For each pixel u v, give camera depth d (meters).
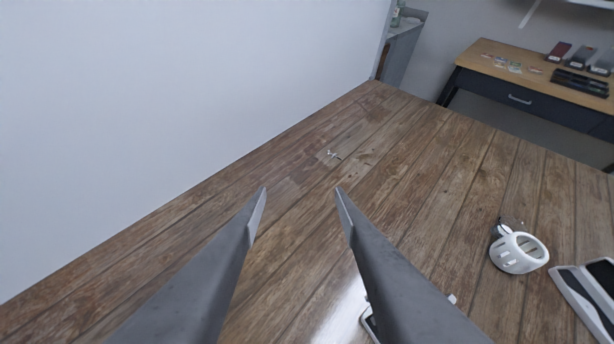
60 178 0.404
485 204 0.691
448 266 0.552
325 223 0.609
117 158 0.459
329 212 0.633
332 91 0.986
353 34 0.875
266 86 0.669
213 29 0.469
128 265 0.503
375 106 1.034
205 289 0.072
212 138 0.619
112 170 0.464
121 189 0.500
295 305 0.473
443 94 1.467
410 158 0.810
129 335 0.057
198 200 0.629
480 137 0.927
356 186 0.704
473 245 0.595
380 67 1.655
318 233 0.587
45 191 0.398
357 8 0.806
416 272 0.082
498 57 1.336
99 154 0.431
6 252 0.401
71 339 0.412
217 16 0.461
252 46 0.561
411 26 1.659
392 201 0.674
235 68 0.557
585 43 1.317
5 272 0.416
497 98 1.277
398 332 0.062
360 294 0.496
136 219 0.571
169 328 0.059
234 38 0.514
